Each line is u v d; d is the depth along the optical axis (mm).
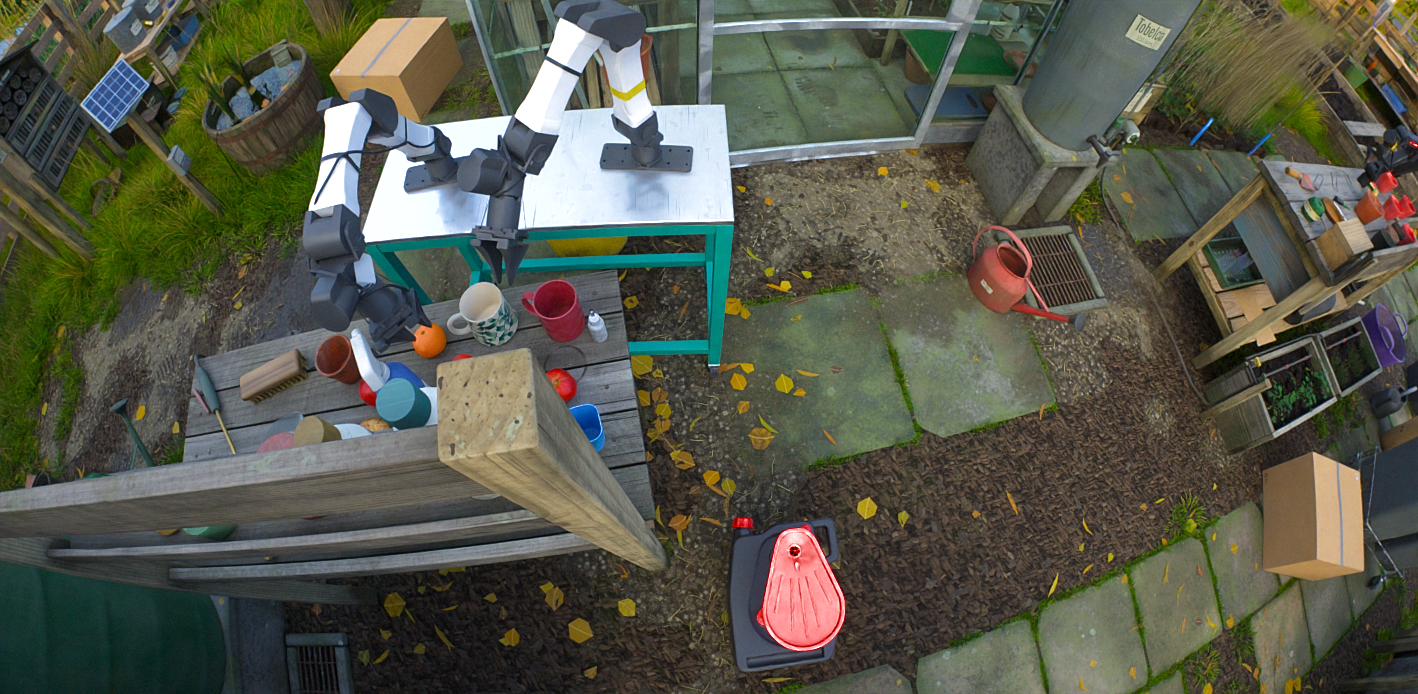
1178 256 1948
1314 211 1235
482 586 1599
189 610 1084
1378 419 1830
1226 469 1753
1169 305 2062
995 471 1768
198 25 2816
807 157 2286
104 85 1264
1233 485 1724
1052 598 1580
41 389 1774
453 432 265
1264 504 1673
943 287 2049
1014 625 1558
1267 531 1609
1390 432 1706
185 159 1783
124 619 823
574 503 411
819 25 1659
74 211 1916
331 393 1002
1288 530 1488
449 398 272
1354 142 2521
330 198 677
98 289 2025
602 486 472
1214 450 1787
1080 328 1684
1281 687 1350
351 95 706
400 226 1110
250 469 300
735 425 1823
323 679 1411
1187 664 1450
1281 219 1378
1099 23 1329
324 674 1424
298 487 320
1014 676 1489
